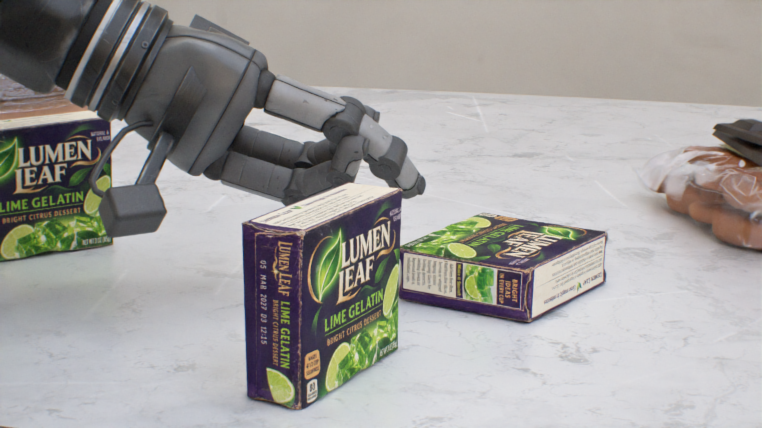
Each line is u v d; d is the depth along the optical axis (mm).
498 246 729
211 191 971
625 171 1052
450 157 1091
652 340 681
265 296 584
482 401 603
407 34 1682
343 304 608
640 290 761
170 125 695
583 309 728
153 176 681
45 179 799
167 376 625
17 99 1014
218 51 692
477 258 712
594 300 743
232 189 978
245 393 608
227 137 713
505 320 709
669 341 680
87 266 790
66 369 630
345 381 618
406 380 626
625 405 599
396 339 660
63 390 605
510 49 1659
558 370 640
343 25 1697
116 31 686
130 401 595
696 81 1620
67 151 804
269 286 582
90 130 810
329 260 593
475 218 783
